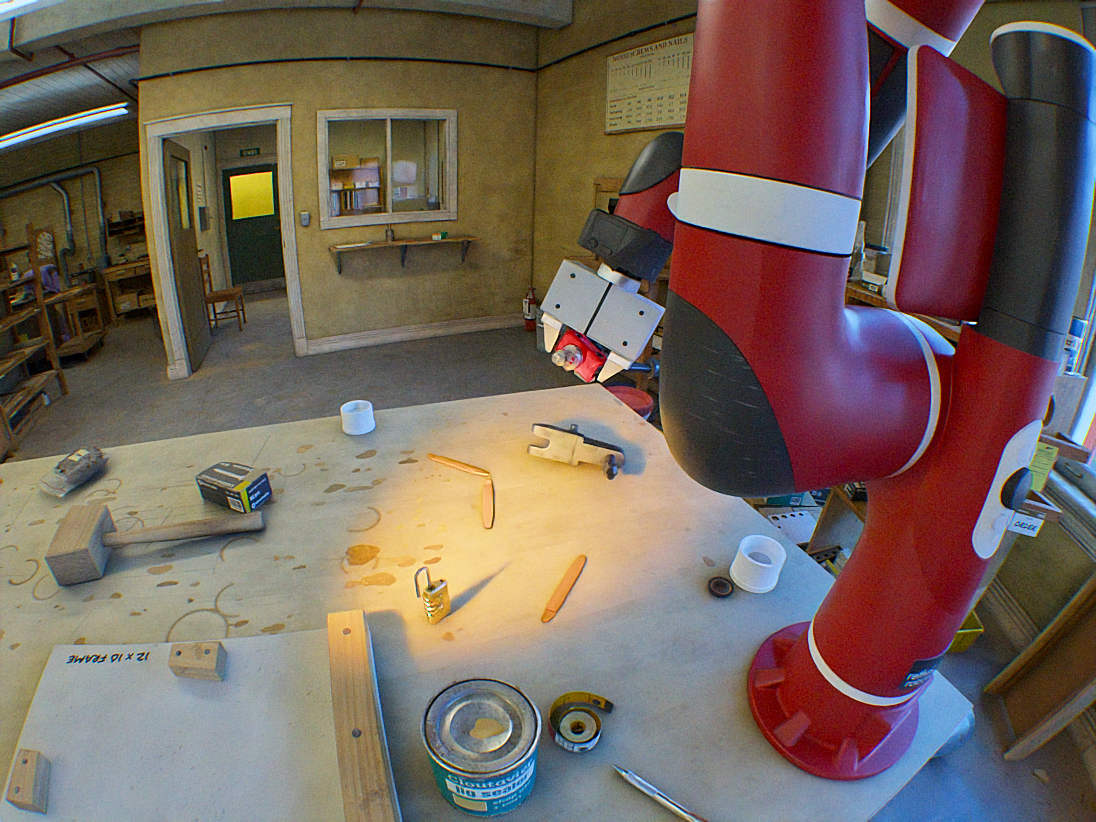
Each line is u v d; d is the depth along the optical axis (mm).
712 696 415
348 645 424
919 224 197
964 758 828
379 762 315
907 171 191
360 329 4148
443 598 505
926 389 251
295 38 2829
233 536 613
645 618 519
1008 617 1200
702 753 357
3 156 3778
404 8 2797
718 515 696
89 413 2849
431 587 489
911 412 250
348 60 3105
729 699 409
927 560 270
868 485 341
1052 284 171
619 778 342
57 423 2671
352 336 4119
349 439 891
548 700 421
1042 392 195
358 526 659
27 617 391
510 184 4216
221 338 4574
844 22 145
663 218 491
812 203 190
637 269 521
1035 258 175
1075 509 963
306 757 327
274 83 2930
